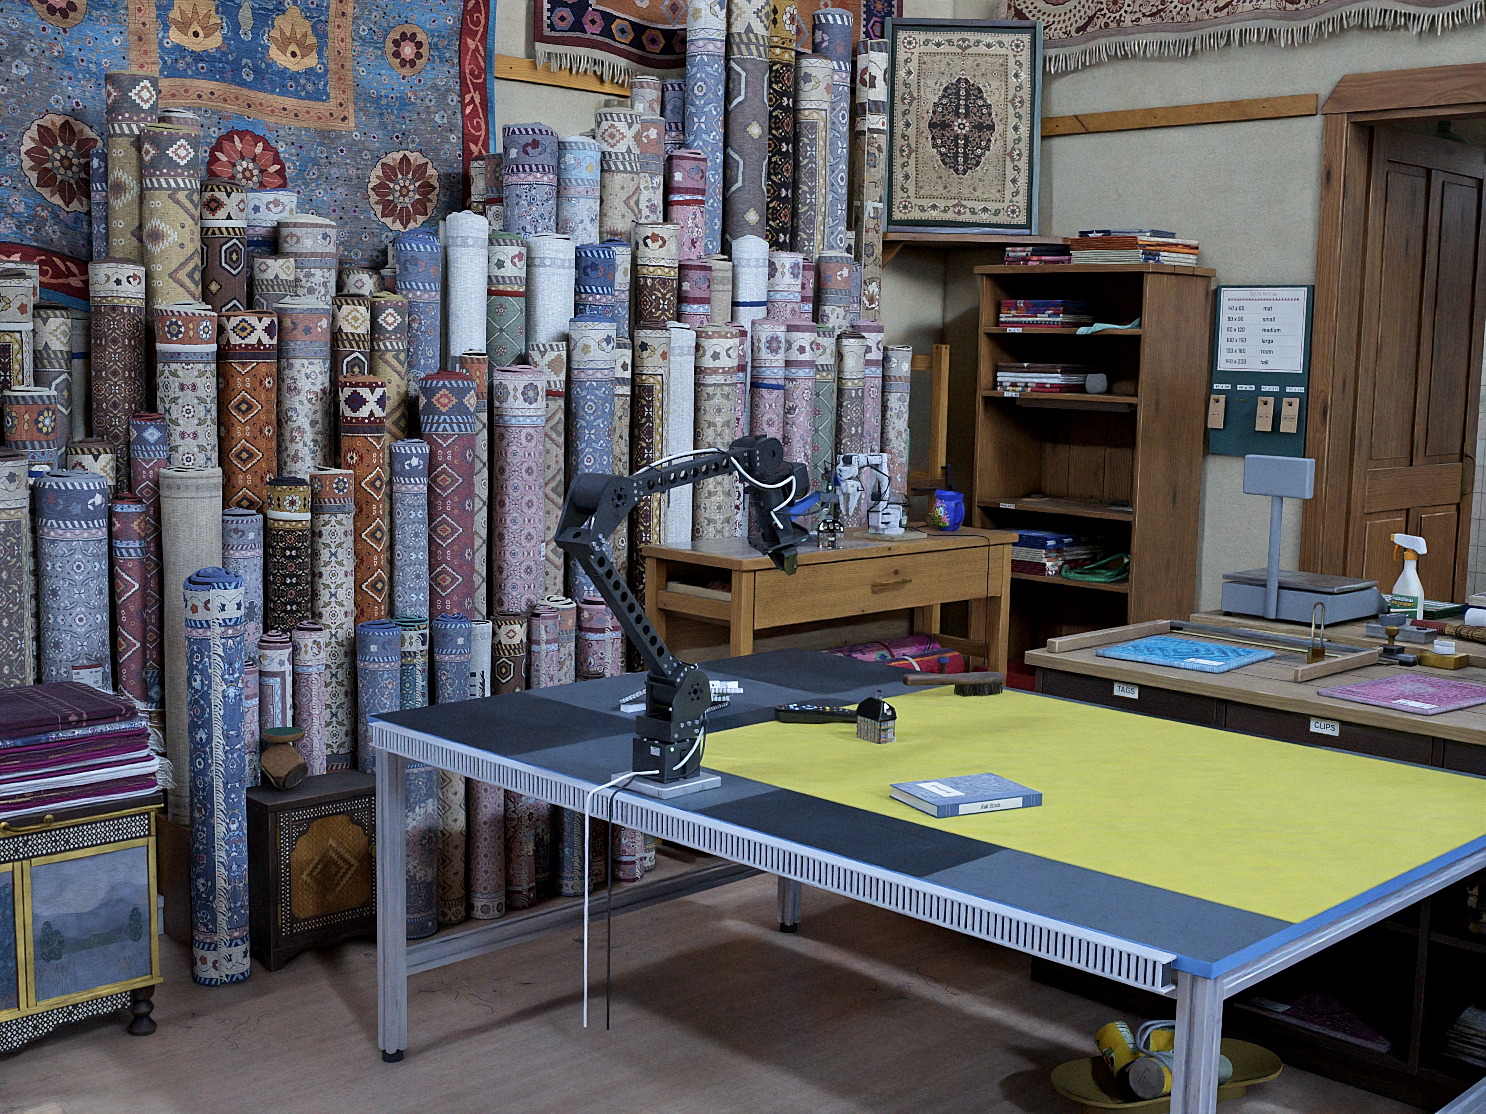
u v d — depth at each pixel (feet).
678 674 9.691
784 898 14.546
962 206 22.260
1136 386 21.658
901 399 19.175
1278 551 14.228
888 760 10.557
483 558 15.825
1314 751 11.009
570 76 19.065
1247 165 20.541
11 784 11.183
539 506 15.854
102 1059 11.666
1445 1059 11.305
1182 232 21.239
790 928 14.523
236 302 15.004
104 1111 10.883
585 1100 11.231
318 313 14.768
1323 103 19.792
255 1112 10.933
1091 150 22.093
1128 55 21.385
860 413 18.708
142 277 14.323
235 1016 12.472
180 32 15.821
